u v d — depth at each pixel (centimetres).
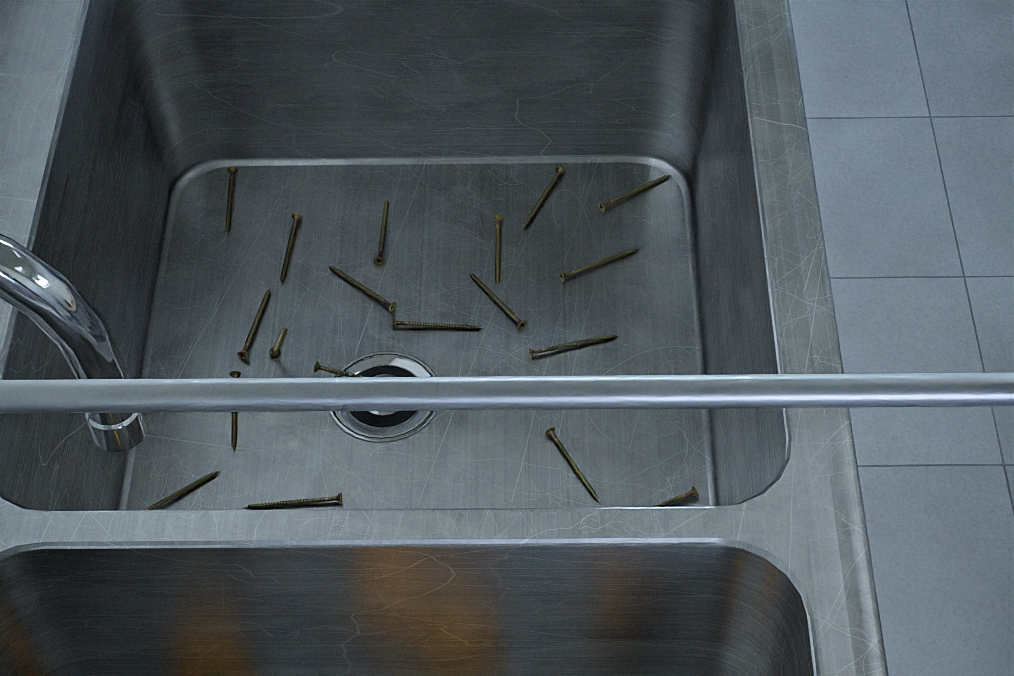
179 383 40.7
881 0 263.2
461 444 135.6
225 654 108.5
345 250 148.4
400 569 101.3
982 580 200.2
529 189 152.5
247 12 142.8
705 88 143.1
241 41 145.0
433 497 132.6
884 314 225.1
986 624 196.6
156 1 141.1
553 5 142.1
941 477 209.2
